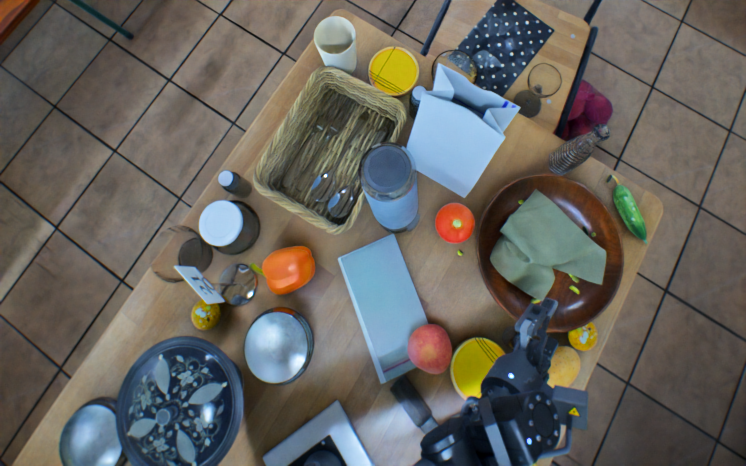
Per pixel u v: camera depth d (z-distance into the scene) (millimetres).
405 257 865
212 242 768
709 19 1833
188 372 656
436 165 809
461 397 798
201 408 641
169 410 616
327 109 938
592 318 776
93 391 802
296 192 896
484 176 908
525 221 847
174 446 628
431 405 794
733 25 1825
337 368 812
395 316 825
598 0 1271
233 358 817
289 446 764
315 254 868
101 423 754
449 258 864
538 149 923
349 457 760
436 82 730
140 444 633
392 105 888
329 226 814
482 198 896
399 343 812
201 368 661
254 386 804
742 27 1823
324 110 942
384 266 849
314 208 886
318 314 838
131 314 838
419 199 896
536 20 1322
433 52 1296
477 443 569
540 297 810
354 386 804
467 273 857
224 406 650
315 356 818
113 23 1702
